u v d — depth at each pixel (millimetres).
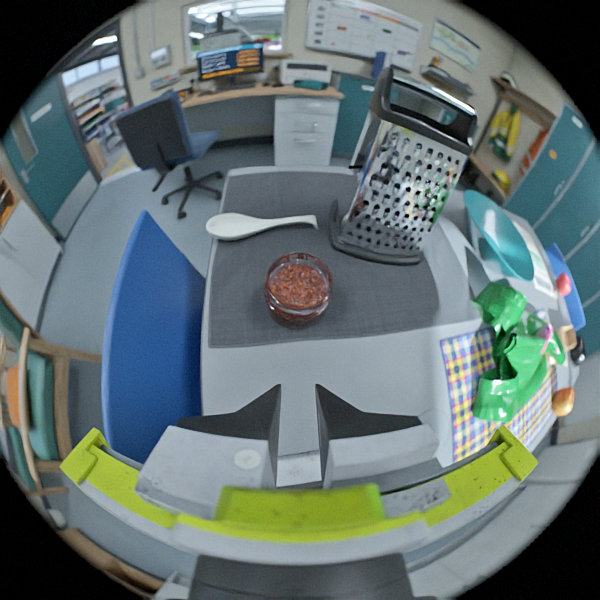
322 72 914
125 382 170
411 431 57
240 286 269
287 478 162
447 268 307
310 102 988
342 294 272
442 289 288
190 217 1293
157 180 1527
